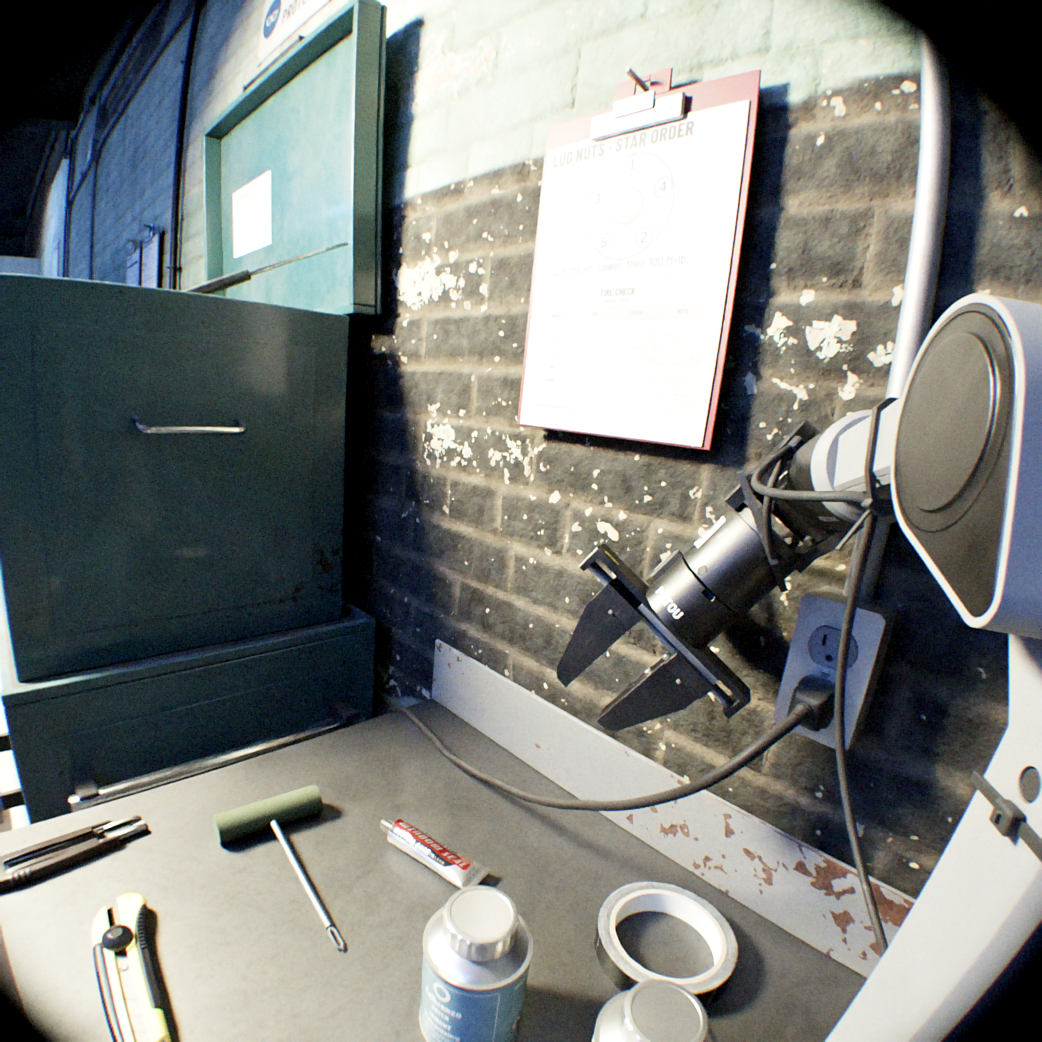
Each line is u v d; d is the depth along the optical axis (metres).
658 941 0.454
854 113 0.380
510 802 0.616
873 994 0.145
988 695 0.368
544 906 0.483
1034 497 0.100
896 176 0.368
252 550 0.772
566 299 0.566
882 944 0.242
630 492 0.566
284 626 0.834
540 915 0.474
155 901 0.435
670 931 0.465
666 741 0.569
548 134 0.560
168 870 0.469
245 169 1.059
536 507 0.658
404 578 0.871
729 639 0.507
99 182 2.539
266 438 0.748
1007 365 0.106
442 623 0.817
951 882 0.124
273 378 0.734
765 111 0.425
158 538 0.684
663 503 0.541
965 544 0.116
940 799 0.392
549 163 0.561
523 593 0.691
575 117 0.557
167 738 0.699
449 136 0.695
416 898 0.479
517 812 0.601
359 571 0.979
